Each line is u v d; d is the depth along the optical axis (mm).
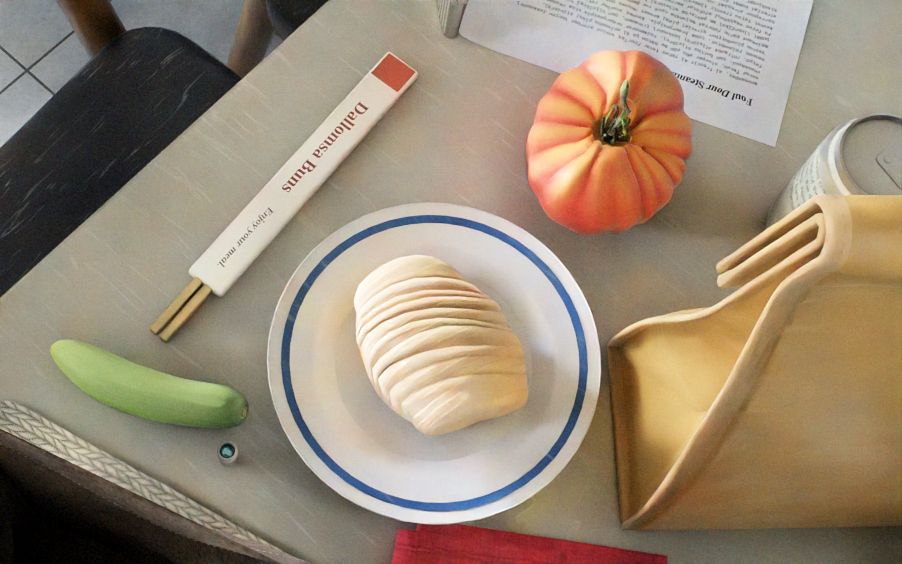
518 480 729
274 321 745
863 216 455
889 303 511
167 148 795
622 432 758
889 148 714
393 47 834
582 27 853
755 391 564
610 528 742
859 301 509
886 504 701
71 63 1623
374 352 720
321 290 758
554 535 737
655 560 736
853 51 870
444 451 743
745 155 834
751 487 654
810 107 851
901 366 553
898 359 548
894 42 875
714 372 685
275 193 783
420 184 803
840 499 683
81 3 1087
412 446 742
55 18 1642
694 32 861
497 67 837
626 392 766
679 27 861
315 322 752
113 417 734
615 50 784
